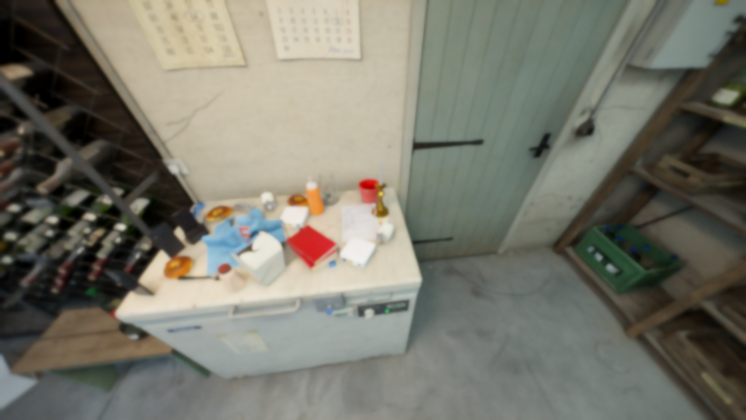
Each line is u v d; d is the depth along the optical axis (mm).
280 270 865
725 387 1125
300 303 809
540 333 1528
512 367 1385
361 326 1068
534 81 1110
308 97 1030
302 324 981
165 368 1381
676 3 924
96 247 1158
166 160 1121
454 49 981
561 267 1913
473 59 1015
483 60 1024
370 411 1235
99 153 946
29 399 1273
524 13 931
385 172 1339
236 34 862
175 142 1084
